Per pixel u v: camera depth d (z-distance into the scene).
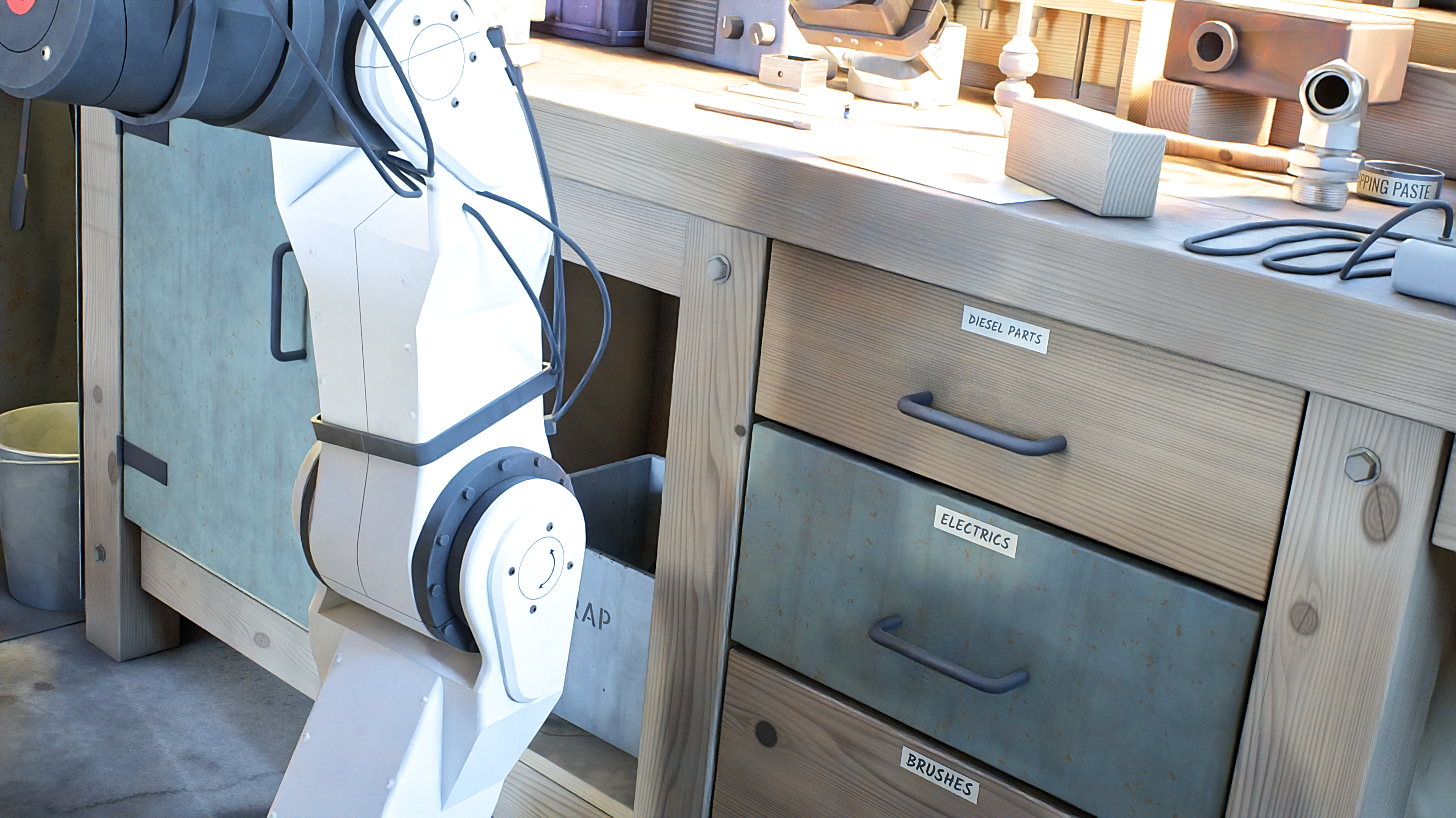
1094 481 1.278
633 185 1.499
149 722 2.204
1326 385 1.106
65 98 0.923
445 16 1.024
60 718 2.192
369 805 1.222
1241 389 1.188
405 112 1.019
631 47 2.004
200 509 2.146
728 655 1.569
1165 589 1.251
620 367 2.205
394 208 1.132
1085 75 1.826
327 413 1.203
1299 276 1.129
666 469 1.574
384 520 1.182
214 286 2.049
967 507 1.359
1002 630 1.354
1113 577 1.279
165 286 2.124
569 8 2.017
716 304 1.502
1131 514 1.261
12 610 2.457
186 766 2.113
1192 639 1.242
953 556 1.375
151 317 2.158
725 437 1.518
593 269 1.123
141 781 2.071
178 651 2.394
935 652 1.402
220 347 2.060
